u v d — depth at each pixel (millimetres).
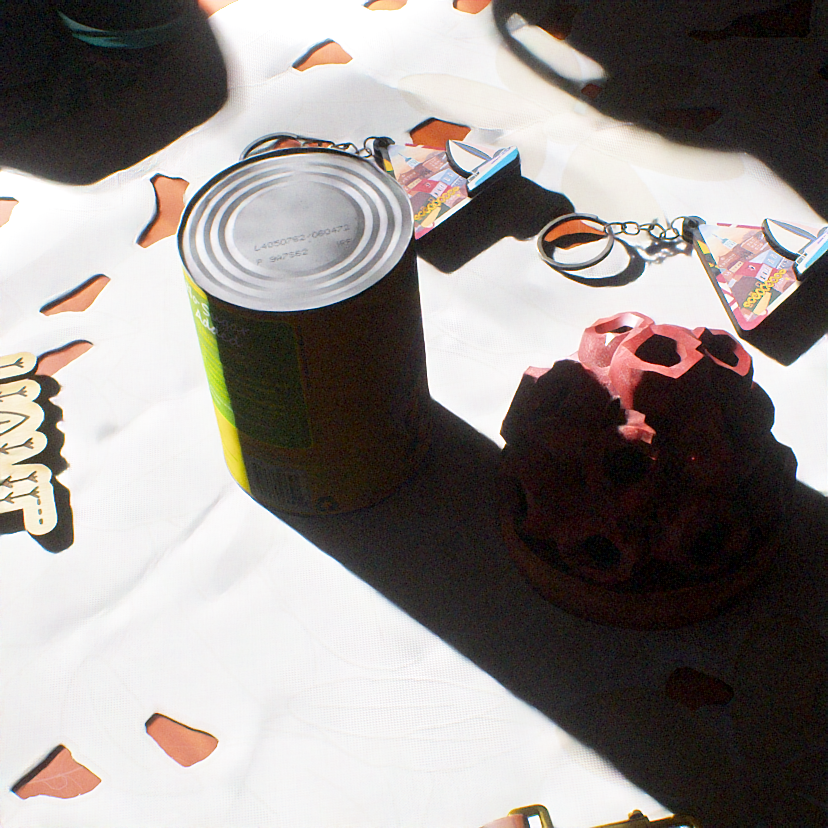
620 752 561
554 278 698
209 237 577
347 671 587
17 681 593
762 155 736
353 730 572
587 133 752
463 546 617
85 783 567
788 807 545
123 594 613
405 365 596
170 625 603
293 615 603
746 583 587
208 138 766
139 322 697
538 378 585
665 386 555
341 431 596
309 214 580
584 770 557
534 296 692
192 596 610
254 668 590
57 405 671
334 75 788
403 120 765
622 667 581
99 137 771
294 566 616
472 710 574
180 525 631
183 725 579
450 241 715
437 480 636
